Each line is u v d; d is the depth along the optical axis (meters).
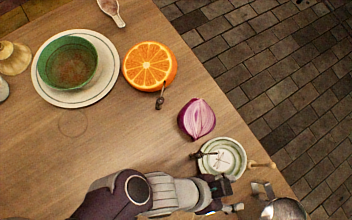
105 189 0.193
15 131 0.459
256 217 0.389
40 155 0.456
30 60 0.488
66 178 0.454
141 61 0.451
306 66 1.431
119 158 0.474
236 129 0.513
